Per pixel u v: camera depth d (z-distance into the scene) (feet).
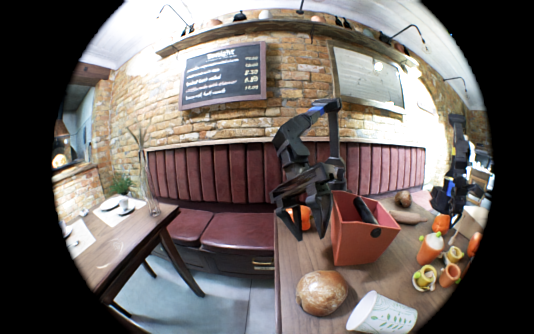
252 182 3.484
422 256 0.473
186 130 3.750
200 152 3.447
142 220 1.230
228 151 3.465
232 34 2.922
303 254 1.007
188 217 2.991
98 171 3.046
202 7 2.255
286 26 2.688
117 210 1.170
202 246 2.304
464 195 0.360
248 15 2.821
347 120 3.728
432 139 4.048
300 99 3.596
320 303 0.445
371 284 0.553
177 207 1.735
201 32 2.442
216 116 3.667
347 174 3.467
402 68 2.942
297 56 3.299
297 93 3.576
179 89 3.262
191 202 3.622
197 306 1.653
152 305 1.121
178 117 3.688
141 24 1.517
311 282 0.578
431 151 4.185
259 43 2.999
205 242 2.246
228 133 3.800
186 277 1.705
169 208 1.662
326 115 3.701
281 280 0.761
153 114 3.581
